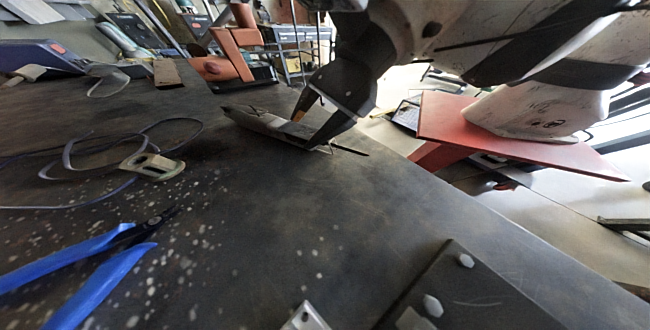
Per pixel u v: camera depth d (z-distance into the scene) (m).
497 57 0.130
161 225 0.132
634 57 0.163
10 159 0.176
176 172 0.174
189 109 0.287
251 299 0.103
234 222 0.140
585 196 1.111
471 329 0.092
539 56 0.118
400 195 0.167
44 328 0.083
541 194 1.109
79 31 0.870
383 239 0.134
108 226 0.133
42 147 0.200
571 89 0.203
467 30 0.135
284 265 0.117
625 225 0.889
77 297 0.093
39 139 0.211
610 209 1.039
